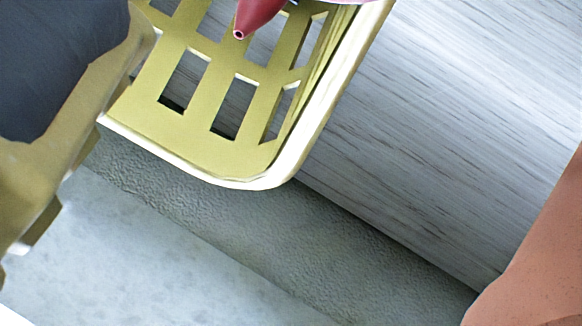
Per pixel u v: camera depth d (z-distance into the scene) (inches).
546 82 20.59
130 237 22.73
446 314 24.55
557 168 21.65
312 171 23.83
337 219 24.71
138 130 19.15
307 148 18.23
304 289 23.75
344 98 22.39
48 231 22.20
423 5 20.50
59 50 2.42
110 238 22.58
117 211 22.90
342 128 22.86
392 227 24.02
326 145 23.27
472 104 21.44
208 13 22.26
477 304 15.74
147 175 23.75
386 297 24.27
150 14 20.16
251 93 23.12
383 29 21.10
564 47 20.02
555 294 14.19
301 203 24.60
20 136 2.12
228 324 22.56
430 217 23.49
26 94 2.18
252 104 19.80
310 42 21.85
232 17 22.12
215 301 22.70
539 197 22.22
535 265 14.92
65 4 2.56
